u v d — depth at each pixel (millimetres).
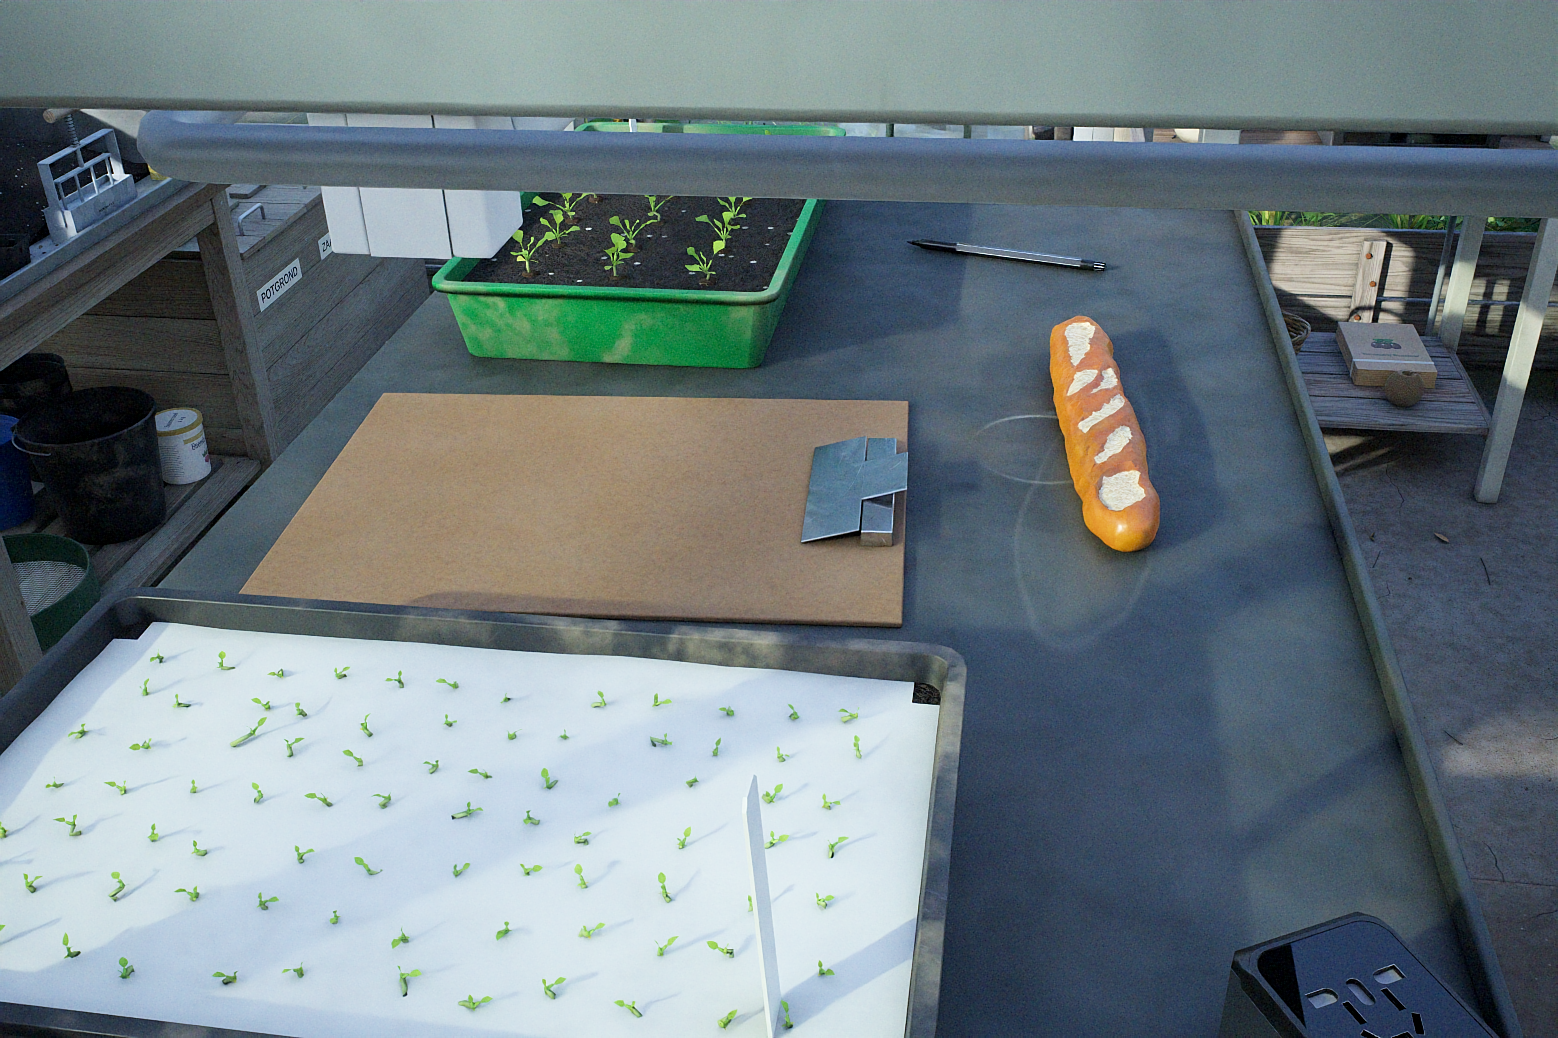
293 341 3568
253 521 778
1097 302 1000
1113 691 633
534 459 822
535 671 585
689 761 533
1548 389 4025
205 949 463
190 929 471
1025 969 503
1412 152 169
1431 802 549
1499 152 168
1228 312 980
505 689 575
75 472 3021
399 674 577
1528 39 130
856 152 177
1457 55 131
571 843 499
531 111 148
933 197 178
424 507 779
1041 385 893
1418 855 544
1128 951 508
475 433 851
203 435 3361
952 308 998
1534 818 2590
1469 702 2872
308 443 853
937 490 786
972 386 894
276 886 486
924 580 712
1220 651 656
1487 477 3484
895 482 757
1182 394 877
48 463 3016
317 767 538
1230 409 858
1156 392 880
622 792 520
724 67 142
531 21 143
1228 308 985
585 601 698
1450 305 3842
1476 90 132
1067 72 137
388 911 475
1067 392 835
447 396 894
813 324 982
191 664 595
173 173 194
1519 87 132
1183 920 520
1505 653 3005
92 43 152
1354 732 605
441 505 780
